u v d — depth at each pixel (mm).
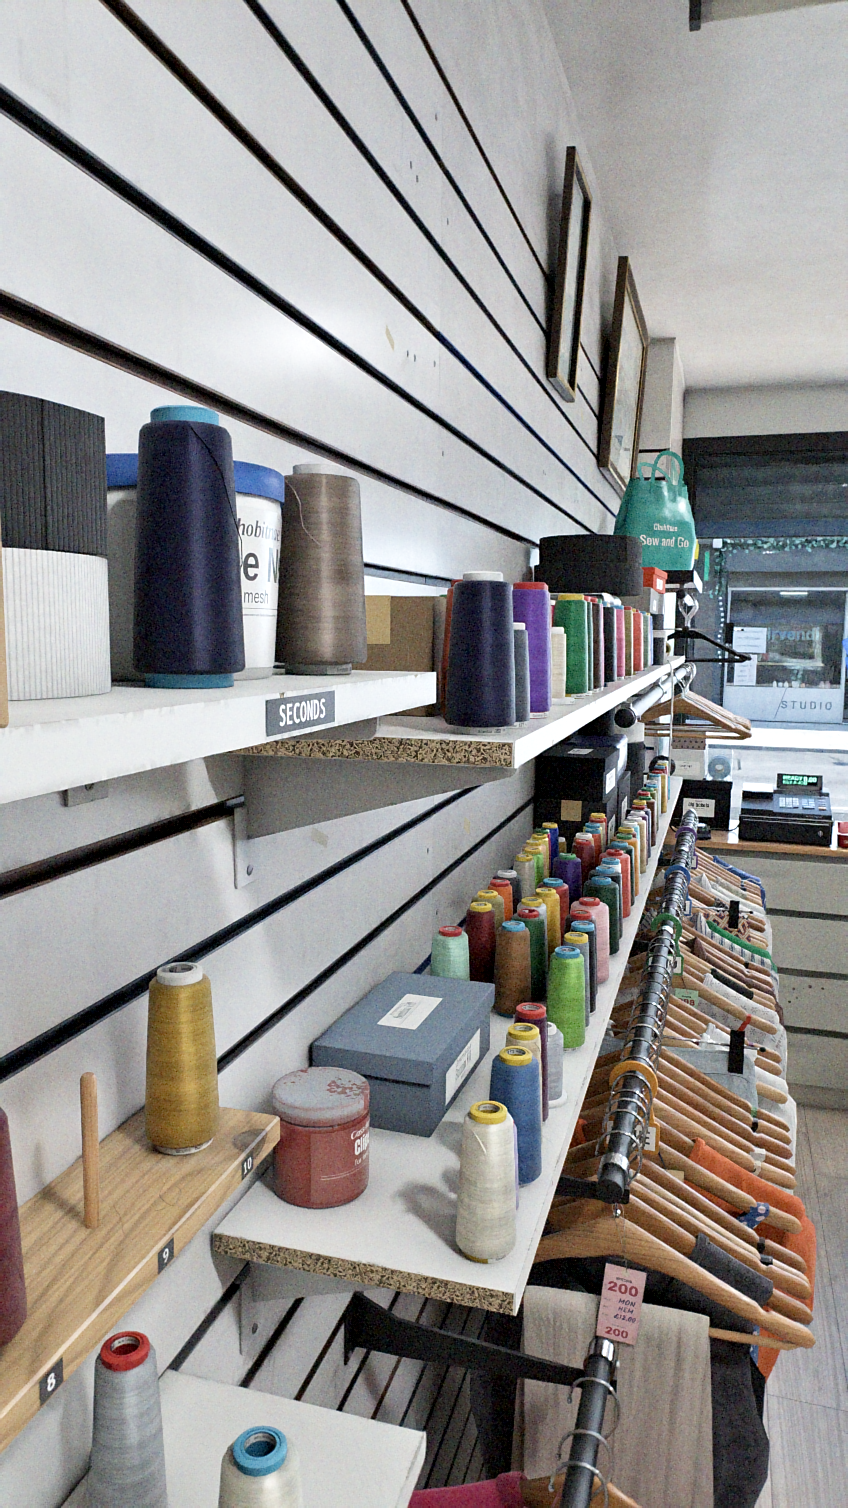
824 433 4340
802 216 2597
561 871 1596
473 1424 1789
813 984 3767
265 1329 901
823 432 4341
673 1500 1172
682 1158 1353
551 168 1915
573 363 2155
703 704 3442
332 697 447
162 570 403
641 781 2666
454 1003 1063
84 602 359
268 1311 905
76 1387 628
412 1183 856
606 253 2713
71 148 575
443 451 1304
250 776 804
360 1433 669
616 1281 1148
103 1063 639
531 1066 841
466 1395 1722
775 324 3505
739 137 2187
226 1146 633
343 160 941
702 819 4074
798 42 1834
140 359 643
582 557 1817
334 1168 813
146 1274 520
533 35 1706
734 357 3929
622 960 1444
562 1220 1235
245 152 759
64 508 349
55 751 264
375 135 1018
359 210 986
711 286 3128
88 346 613
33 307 542
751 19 1767
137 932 669
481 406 1487
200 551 404
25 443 334
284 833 888
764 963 2364
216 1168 607
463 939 1192
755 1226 1339
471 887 1576
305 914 942
